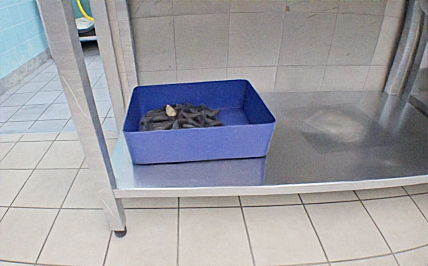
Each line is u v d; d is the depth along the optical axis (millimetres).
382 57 906
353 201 753
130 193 602
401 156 620
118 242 698
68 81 437
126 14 809
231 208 774
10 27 1768
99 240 706
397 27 834
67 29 387
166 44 920
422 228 629
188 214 765
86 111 471
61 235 724
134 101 806
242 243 672
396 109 826
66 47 403
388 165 597
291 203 772
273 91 1013
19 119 1356
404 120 764
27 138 1185
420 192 743
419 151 628
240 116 839
